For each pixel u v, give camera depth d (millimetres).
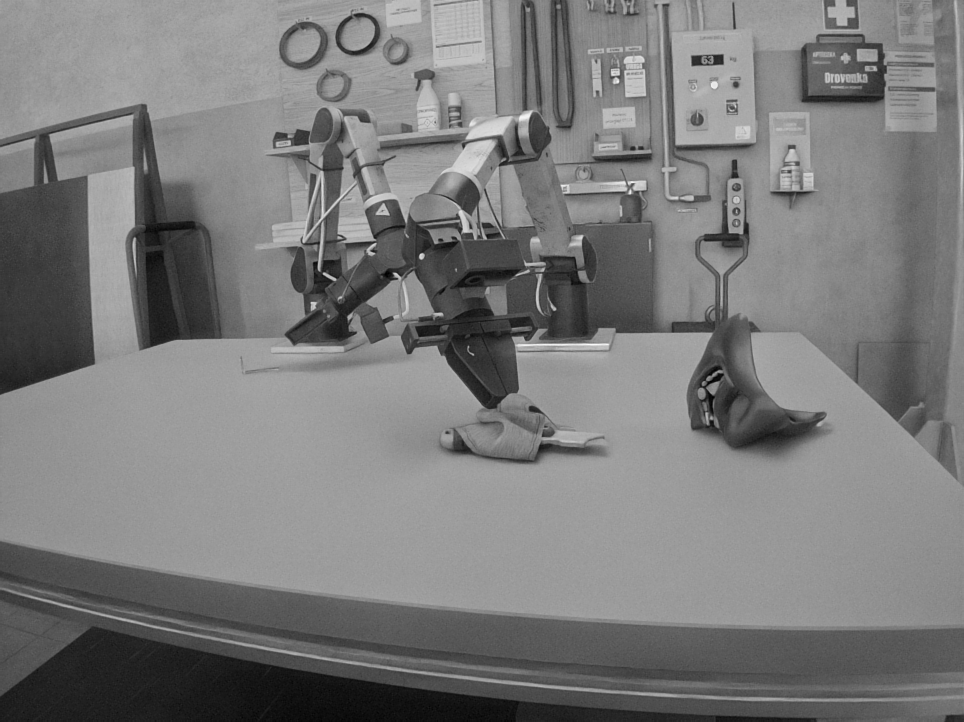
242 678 1041
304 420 787
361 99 2650
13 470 643
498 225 1030
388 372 1018
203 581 430
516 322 735
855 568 392
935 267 1914
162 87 2853
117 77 2895
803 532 446
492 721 935
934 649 325
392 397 871
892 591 362
